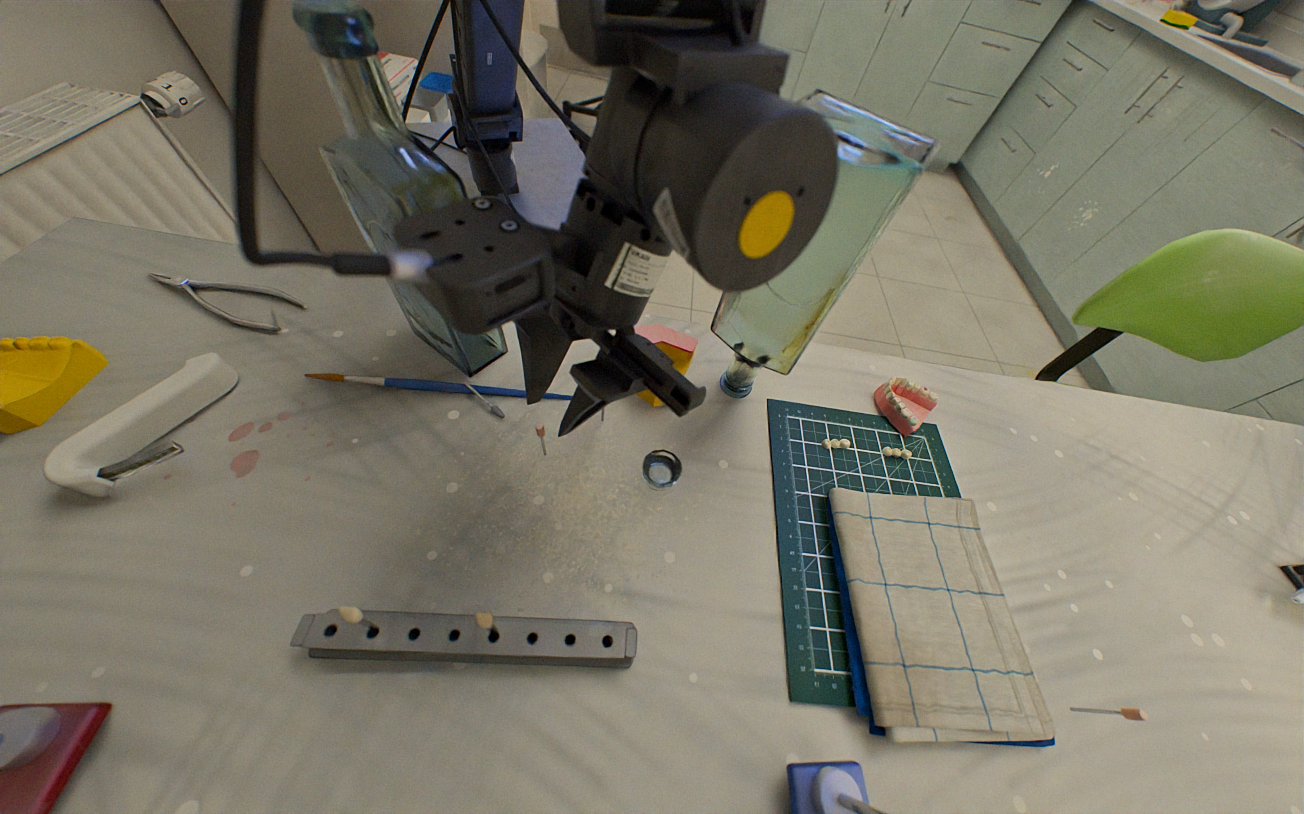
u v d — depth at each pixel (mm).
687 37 144
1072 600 329
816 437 373
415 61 1091
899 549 309
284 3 688
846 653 278
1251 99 1334
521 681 245
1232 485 427
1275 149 1263
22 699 209
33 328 318
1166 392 1437
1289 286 689
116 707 213
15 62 563
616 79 166
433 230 153
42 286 339
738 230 141
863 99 2335
